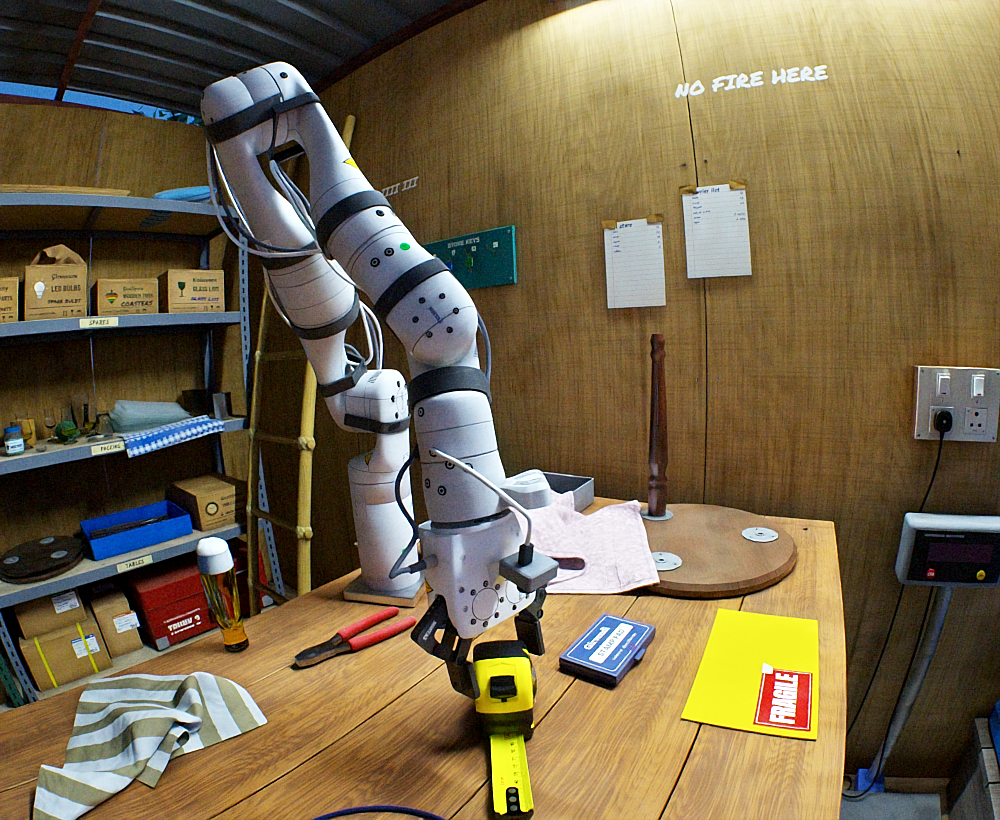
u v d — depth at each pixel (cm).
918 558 72.2
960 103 61.1
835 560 68.7
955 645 74.0
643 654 52.3
